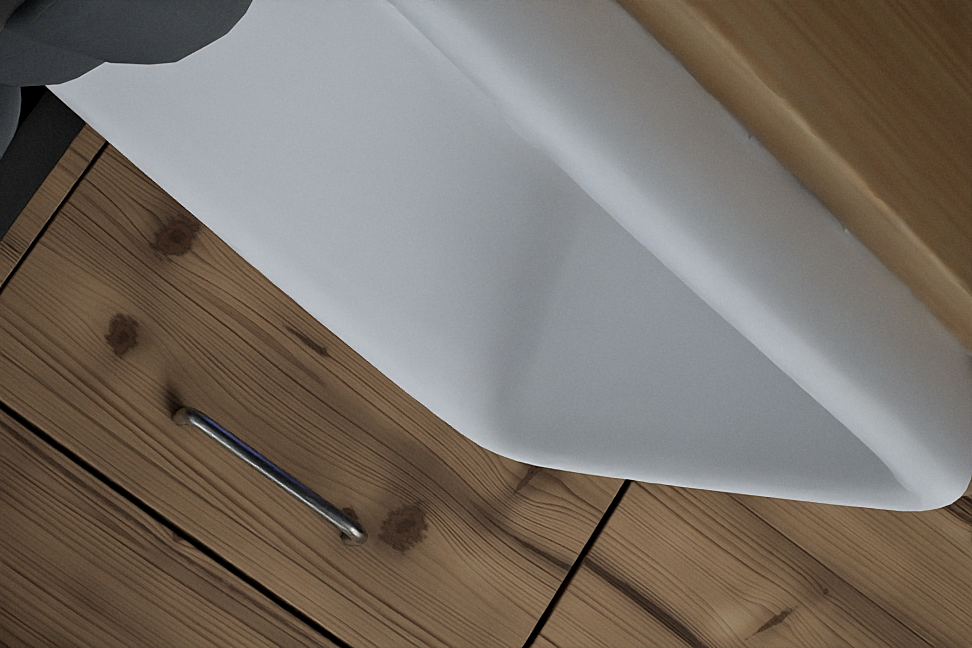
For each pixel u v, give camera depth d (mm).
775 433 202
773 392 203
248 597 1354
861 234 175
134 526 1334
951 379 181
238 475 1362
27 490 1313
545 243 241
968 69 180
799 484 199
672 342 220
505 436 246
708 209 166
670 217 164
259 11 224
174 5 103
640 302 226
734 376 210
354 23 227
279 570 1363
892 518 1524
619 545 1447
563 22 159
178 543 1342
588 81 160
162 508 1342
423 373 244
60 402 1327
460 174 236
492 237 239
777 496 205
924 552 1530
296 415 1380
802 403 199
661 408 219
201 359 1362
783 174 173
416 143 234
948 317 179
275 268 235
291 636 1361
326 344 1393
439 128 234
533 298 243
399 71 230
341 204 234
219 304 1371
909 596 1522
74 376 1332
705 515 1473
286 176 231
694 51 163
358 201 234
